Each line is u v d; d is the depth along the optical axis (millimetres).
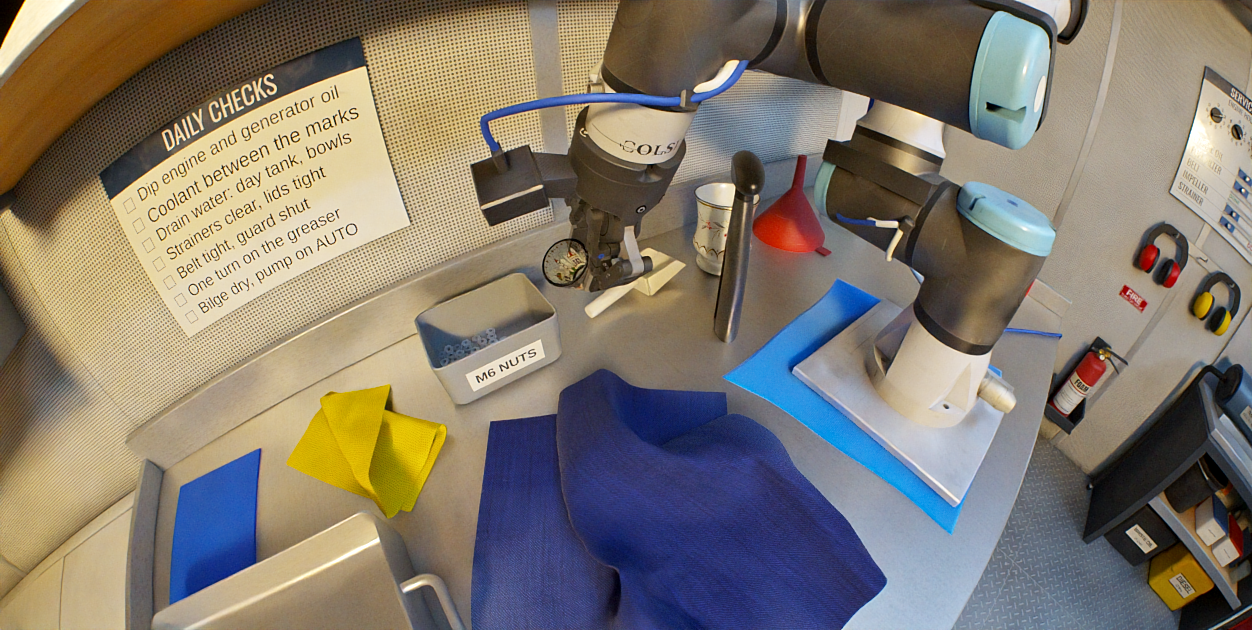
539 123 403
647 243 580
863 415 328
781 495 260
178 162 173
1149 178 533
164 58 112
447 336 406
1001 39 83
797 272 521
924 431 309
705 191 493
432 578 205
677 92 177
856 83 158
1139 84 416
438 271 417
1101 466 960
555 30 341
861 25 130
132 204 150
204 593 151
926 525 256
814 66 170
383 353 416
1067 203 862
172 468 263
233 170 219
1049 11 100
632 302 474
